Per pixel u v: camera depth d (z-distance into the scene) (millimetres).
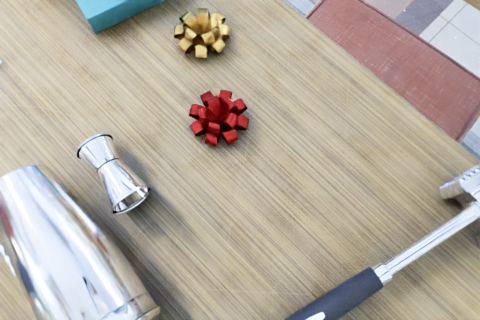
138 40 468
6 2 481
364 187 418
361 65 462
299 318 356
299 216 408
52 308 302
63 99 444
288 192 416
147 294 339
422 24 1373
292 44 469
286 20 479
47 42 466
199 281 388
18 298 381
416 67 768
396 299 385
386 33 791
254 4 485
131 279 334
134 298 320
